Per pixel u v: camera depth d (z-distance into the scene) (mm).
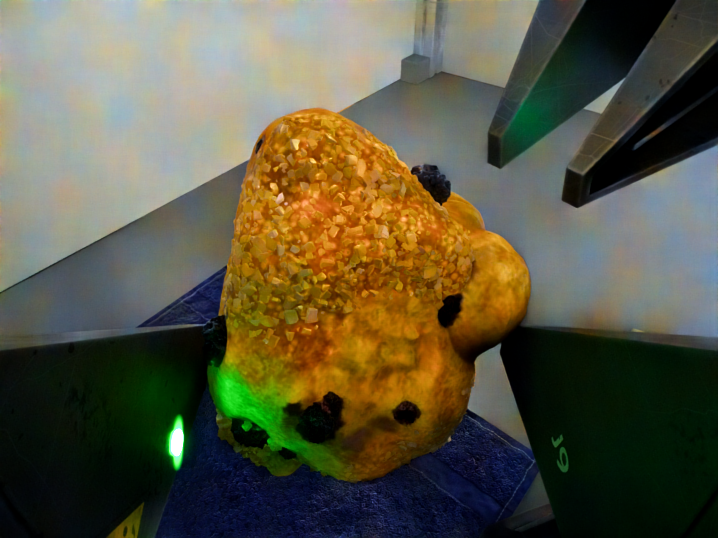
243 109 658
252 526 337
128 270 534
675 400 66
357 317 114
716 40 114
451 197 132
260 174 107
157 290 511
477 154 708
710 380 60
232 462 370
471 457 372
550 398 109
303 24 678
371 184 108
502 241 126
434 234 108
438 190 120
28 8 431
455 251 112
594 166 127
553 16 140
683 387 64
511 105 143
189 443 382
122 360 89
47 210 514
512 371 136
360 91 835
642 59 123
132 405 93
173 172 614
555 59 140
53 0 442
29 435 64
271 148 106
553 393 107
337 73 772
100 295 507
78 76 484
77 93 490
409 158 702
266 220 107
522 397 128
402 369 121
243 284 110
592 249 553
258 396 117
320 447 127
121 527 88
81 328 475
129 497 92
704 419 61
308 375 115
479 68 886
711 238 565
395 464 134
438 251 111
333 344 114
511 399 413
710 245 556
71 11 457
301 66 707
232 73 622
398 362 119
